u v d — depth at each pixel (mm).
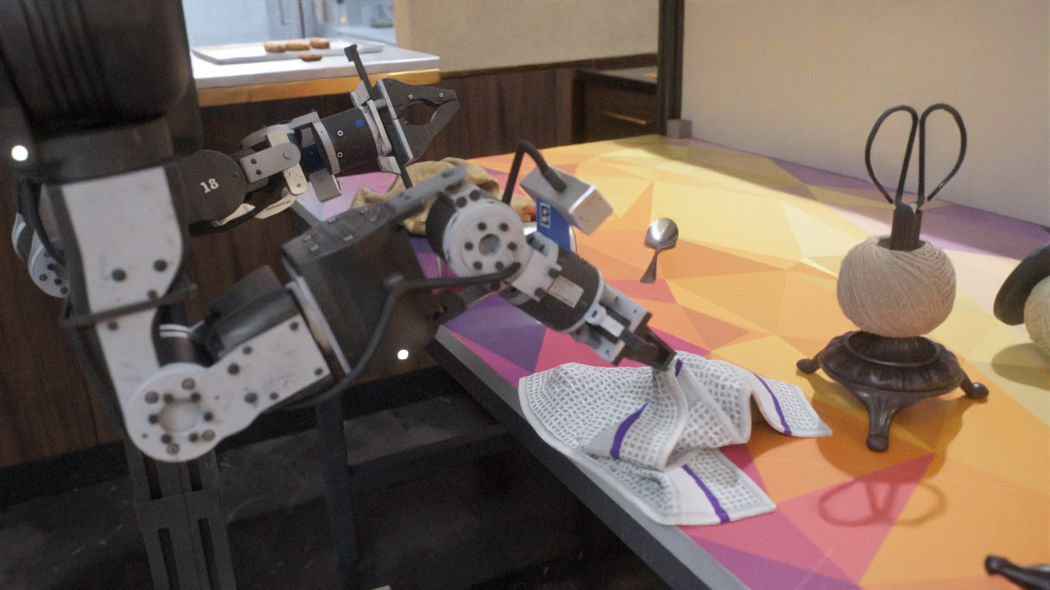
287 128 890
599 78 2374
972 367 848
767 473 689
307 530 2024
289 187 867
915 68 1394
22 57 429
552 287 618
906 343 745
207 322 573
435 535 1992
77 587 1863
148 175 483
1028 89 1238
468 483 2184
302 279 548
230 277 2236
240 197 837
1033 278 841
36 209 740
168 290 507
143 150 481
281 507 2113
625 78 2266
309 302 554
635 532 704
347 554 1870
